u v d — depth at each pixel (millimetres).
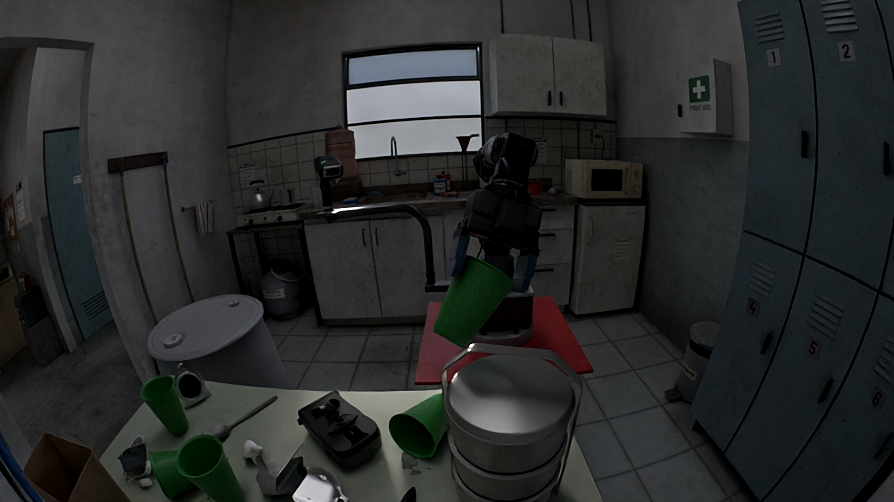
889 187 294
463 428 286
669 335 1909
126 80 969
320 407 469
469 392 323
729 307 980
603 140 2347
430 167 2443
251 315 920
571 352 943
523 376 341
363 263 2089
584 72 1996
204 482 252
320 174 762
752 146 803
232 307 968
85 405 912
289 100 2180
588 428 1306
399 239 2061
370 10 2023
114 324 1946
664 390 1460
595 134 2421
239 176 2304
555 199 2026
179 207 1661
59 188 1252
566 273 2226
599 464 1100
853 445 315
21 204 813
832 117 447
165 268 1509
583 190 2043
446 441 476
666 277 1954
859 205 408
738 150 1212
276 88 2134
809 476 439
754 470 694
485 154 643
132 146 1149
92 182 863
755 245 845
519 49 1925
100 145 884
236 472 357
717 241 1449
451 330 395
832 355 489
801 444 523
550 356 301
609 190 2044
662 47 1621
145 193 1313
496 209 412
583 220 2046
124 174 1113
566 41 1920
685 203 1708
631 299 2254
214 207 2086
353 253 2063
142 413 403
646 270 2205
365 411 539
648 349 1835
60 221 1302
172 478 259
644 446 1142
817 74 452
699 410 1095
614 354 1834
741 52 1012
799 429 552
